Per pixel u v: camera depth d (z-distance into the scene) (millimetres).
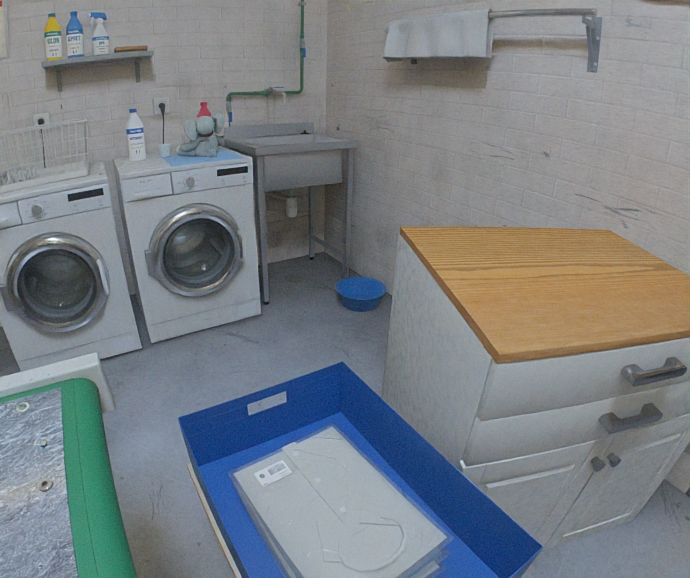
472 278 846
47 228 1429
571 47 1162
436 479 700
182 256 2237
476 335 684
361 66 2165
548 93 1298
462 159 1741
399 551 552
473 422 696
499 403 654
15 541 341
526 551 527
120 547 380
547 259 957
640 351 653
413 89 1879
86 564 340
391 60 1834
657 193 1058
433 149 1876
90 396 595
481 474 743
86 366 629
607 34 1037
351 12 2103
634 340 638
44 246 1409
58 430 505
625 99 1063
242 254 1944
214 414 783
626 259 983
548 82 1284
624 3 948
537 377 638
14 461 442
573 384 662
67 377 614
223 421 803
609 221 1229
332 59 2381
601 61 1089
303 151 2037
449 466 660
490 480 768
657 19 881
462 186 1782
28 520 369
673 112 942
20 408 533
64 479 432
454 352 783
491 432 687
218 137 1868
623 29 986
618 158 1144
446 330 824
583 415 709
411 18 1607
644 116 1026
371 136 2253
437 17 1478
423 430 977
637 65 991
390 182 2212
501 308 731
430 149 1893
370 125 2236
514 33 1332
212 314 2033
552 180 1388
